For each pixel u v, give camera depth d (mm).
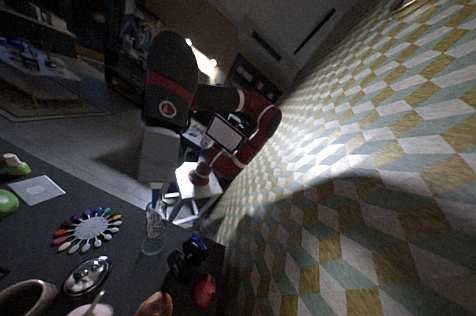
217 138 711
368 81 431
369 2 800
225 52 3187
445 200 169
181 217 1261
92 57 2649
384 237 204
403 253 177
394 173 238
